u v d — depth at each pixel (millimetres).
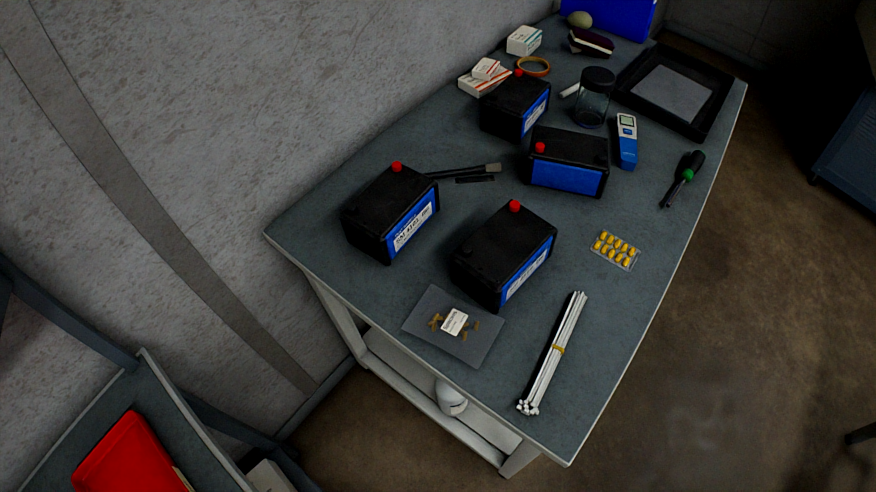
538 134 746
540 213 743
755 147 2001
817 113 1969
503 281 577
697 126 880
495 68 941
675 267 672
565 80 981
